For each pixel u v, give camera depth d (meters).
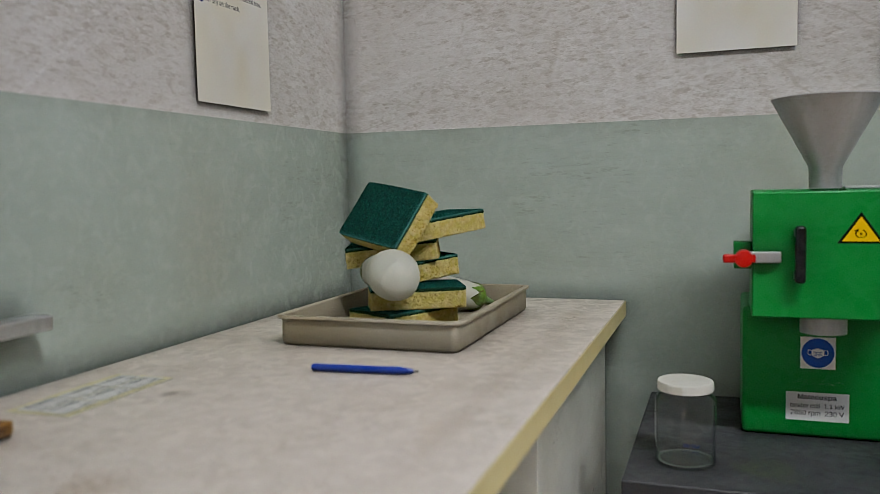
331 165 1.673
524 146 1.610
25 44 0.939
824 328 1.126
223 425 0.772
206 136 1.268
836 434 1.219
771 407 1.247
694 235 1.513
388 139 1.708
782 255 1.119
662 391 1.120
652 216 1.536
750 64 1.458
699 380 1.128
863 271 1.086
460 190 1.662
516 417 0.779
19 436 0.750
